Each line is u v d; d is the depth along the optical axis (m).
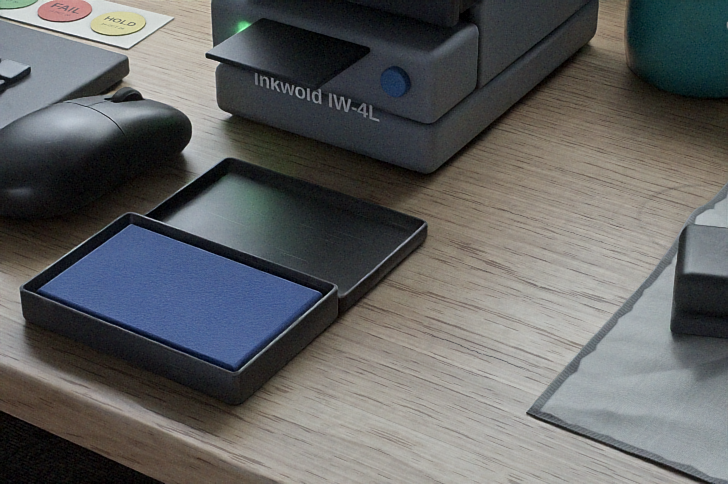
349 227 0.745
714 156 0.805
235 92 0.820
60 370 0.661
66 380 0.656
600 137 0.820
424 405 0.643
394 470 0.611
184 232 0.718
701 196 0.773
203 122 0.833
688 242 0.686
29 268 0.723
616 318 0.690
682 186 0.781
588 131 0.825
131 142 0.760
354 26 0.772
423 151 0.774
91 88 0.844
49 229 0.749
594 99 0.854
